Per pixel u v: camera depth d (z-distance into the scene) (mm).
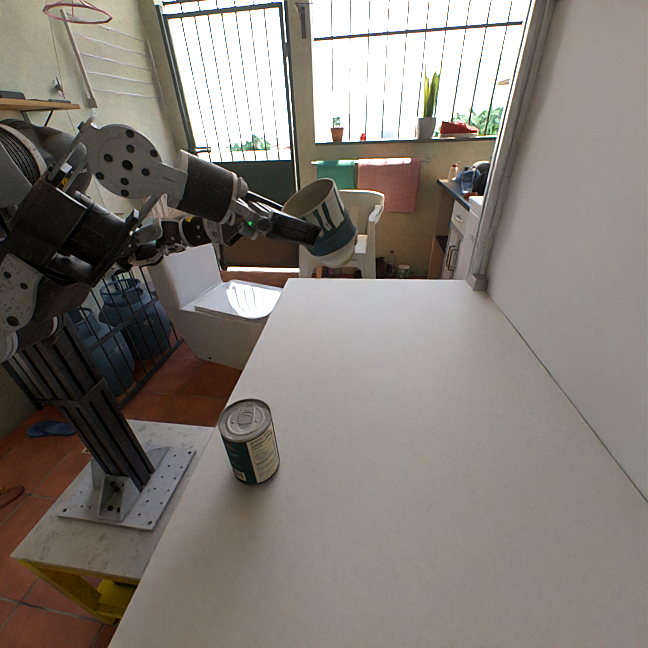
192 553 350
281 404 539
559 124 569
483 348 654
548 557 335
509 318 740
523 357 624
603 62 466
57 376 525
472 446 455
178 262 1626
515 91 663
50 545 645
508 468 424
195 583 326
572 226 528
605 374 450
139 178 264
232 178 315
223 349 1769
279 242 2953
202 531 370
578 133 518
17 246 261
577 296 512
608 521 362
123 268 644
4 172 405
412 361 626
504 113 706
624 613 293
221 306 1625
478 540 351
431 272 2764
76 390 550
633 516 366
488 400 530
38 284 275
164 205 2400
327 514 381
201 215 320
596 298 471
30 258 269
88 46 1788
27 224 252
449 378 580
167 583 327
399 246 2789
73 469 1317
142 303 1678
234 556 347
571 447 447
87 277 300
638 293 400
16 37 1430
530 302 652
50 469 1321
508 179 755
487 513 376
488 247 849
